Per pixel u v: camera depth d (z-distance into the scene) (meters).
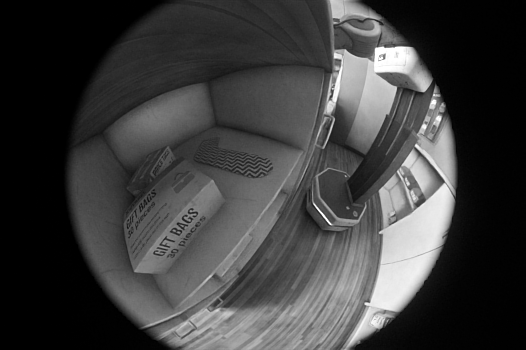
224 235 0.141
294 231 0.693
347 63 0.613
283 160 0.270
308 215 0.779
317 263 0.487
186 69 0.102
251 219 0.162
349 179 0.652
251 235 0.372
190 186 0.125
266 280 0.441
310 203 0.723
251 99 0.293
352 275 0.320
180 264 0.091
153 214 0.086
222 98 0.355
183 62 0.069
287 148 0.312
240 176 0.231
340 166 1.217
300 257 0.544
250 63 0.162
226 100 0.352
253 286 0.407
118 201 0.080
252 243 0.349
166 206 0.099
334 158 1.348
